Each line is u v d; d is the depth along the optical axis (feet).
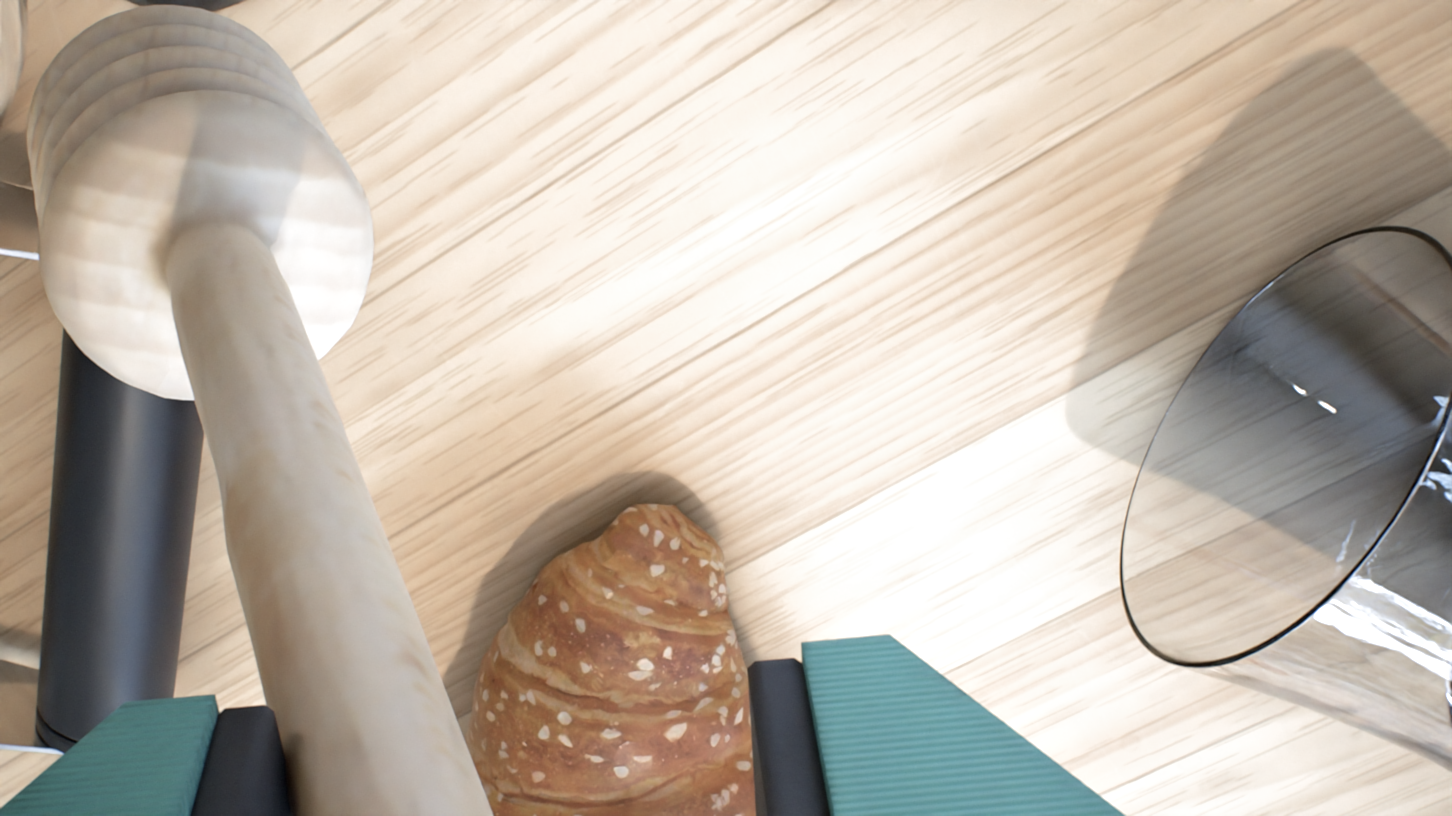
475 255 1.111
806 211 1.076
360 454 1.183
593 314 1.121
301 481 0.247
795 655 1.220
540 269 1.110
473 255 1.111
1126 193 1.051
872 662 0.197
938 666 1.212
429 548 1.211
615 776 1.118
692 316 1.114
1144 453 1.126
